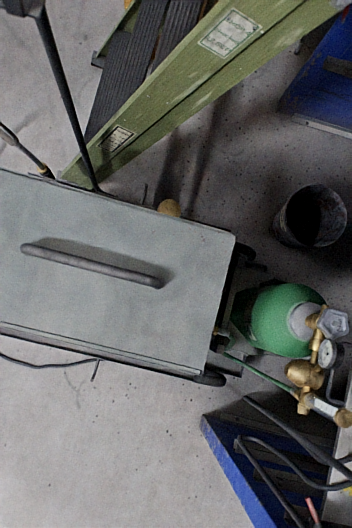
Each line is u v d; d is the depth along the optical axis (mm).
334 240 1699
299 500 1080
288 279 1901
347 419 685
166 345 837
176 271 853
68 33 1888
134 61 1250
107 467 1742
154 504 1750
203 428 1708
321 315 812
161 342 837
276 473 1162
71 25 1892
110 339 826
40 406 1734
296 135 1967
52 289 822
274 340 961
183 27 964
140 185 1863
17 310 812
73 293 826
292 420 1846
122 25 1537
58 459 1723
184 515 1759
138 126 1105
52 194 839
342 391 1883
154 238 854
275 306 957
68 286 826
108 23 1913
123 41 1561
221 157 1917
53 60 738
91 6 1911
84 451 1737
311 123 1976
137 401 1779
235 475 1202
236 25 682
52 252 775
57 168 1828
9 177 832
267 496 1040
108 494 1733
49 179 1216
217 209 1893
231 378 1832
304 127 1975
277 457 1365
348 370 1894
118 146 1259
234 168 1919
